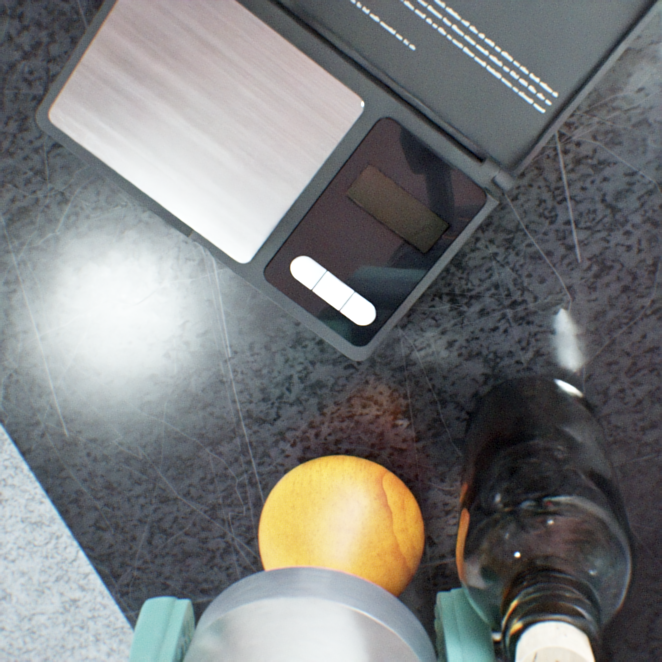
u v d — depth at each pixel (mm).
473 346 267
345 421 279
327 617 203
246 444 285
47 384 287
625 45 231
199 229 252
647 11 230
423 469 281
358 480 258
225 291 271
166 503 295
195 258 269
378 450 281
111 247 271
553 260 256
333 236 250
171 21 236
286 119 240
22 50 256
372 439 280
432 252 248
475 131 246
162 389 283
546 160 248
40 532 659
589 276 256
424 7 238
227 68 238
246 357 276
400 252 249
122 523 300
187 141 245
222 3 233
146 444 290
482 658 208
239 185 247
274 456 286
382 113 239
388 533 253
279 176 245
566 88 240
